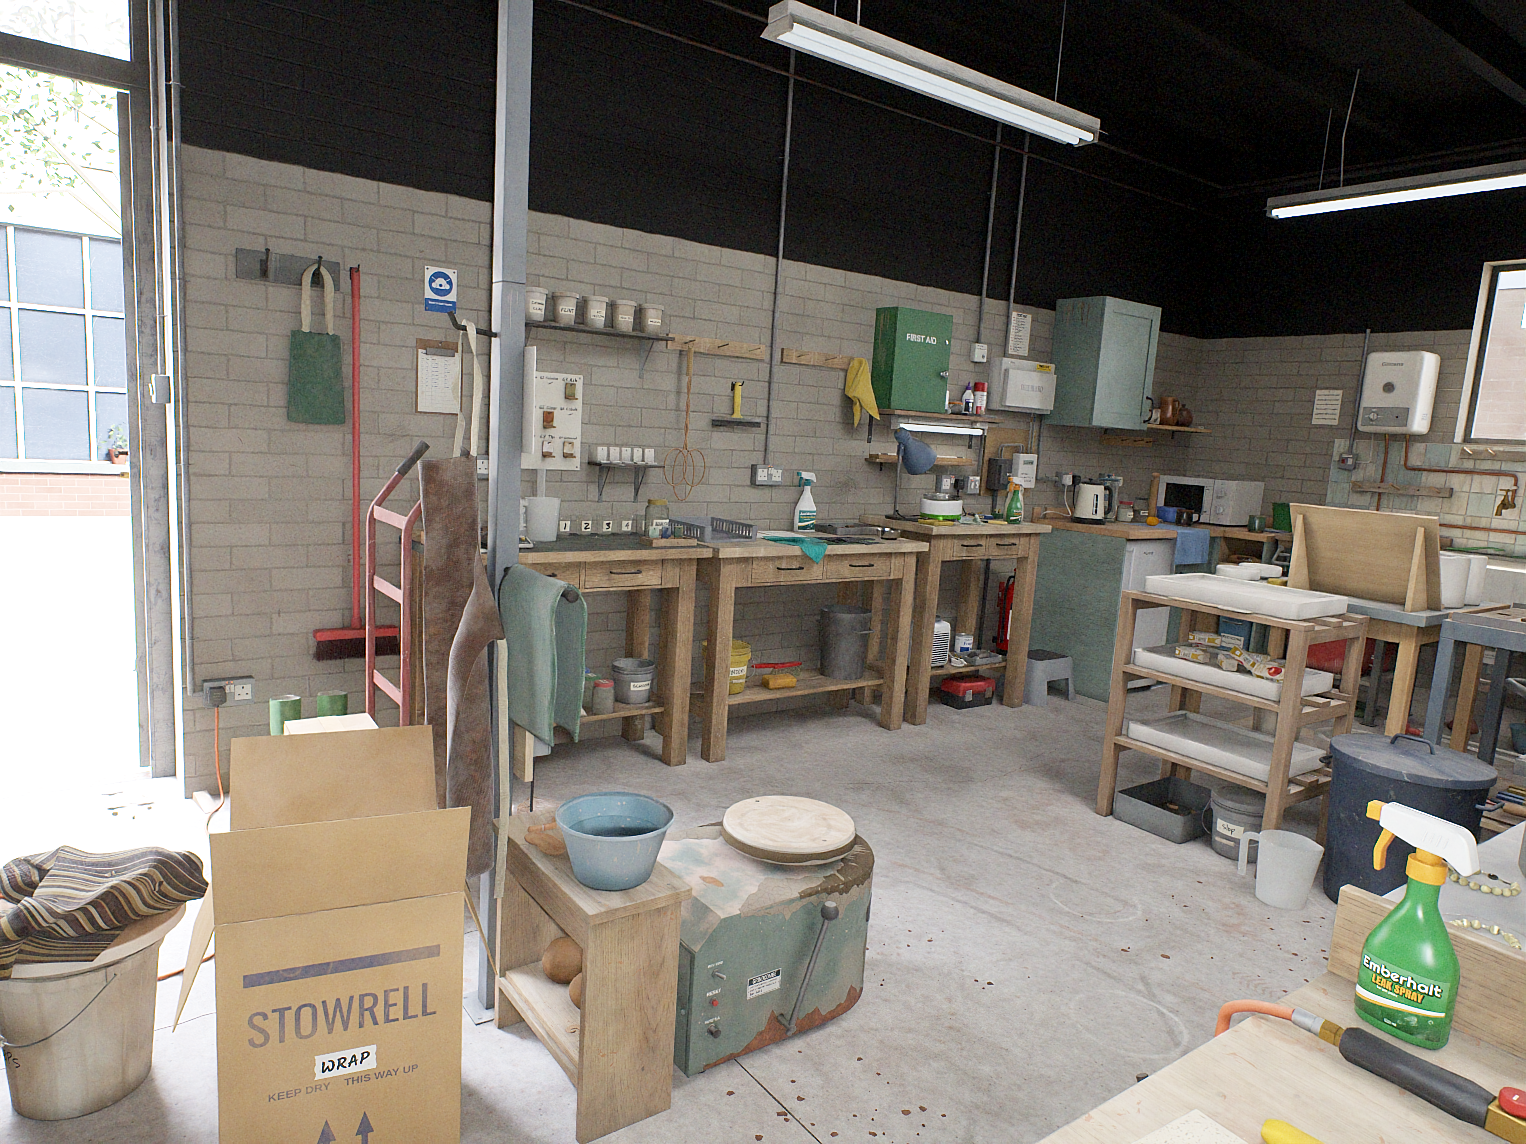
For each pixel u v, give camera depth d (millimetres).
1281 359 5755
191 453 3021
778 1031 2065
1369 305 5364
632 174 3725
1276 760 3002
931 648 4451
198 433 3023
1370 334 5366
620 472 3896
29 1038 1704
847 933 2144
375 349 3286
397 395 3351
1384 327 5309
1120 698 3442
